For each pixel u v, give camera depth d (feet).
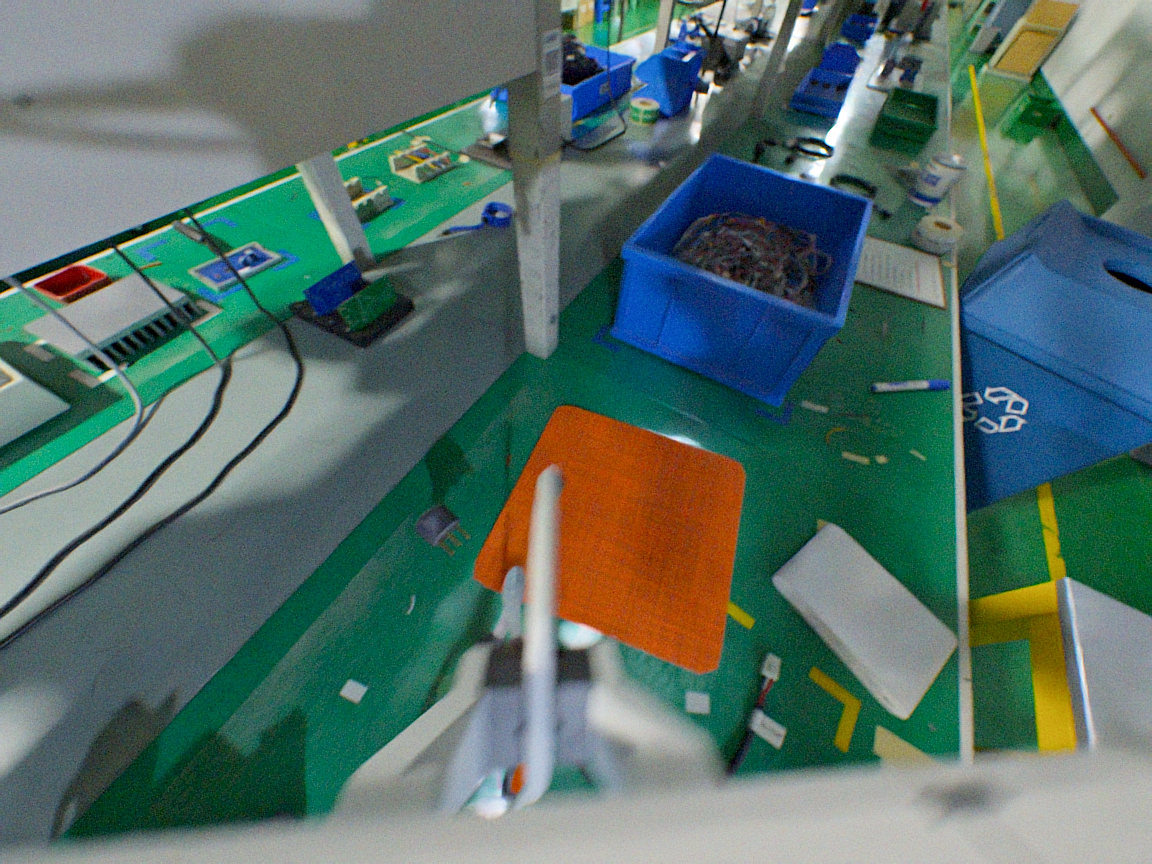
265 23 0.590
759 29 7.026
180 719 1.153
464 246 2.631
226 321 2.068
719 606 1.445
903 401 2.131
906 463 1.895
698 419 1.947
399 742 0.221
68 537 1.413
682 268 1.709
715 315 1.839
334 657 1.269
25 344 1.879
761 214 2.545
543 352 2.056
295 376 1.903
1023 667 3.839
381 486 1.618
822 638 1.415
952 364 2.338
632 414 1.931
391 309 2.154
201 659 1.241
